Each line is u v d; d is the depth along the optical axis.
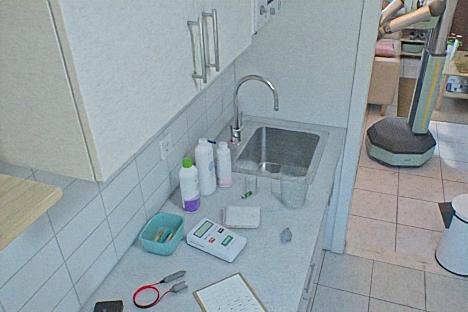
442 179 3.296
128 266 1.393
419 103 3.266
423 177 3.323
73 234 1.162
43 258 1.064
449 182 3.257
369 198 3.111
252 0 1.483
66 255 1.148
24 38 0.620
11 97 0.697
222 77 2.065
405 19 2.483
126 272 1.370
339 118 2.165
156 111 0.869
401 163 3.365
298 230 1.522
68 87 0.642
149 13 0.784
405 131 3.445
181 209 1.641
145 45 0.789
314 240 1.476
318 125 2.212
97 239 1.275
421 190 3.179
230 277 1.336
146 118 0.835
